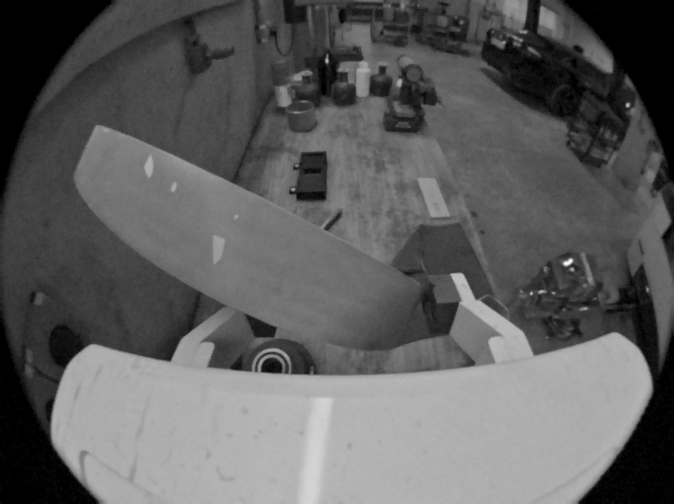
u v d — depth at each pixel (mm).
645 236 896
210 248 54
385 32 5873
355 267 63
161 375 57
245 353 439
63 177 174
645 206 2047
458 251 549
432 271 523
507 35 2717
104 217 55
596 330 1246
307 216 612
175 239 53
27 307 120
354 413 50
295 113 761
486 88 3404
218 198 53
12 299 95
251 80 776
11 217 94
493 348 67
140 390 53
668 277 589
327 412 51
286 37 1238
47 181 149
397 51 4415
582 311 1089
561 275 958
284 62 761
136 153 54
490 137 2458
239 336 92
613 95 1859
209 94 508
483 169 2122
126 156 55
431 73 3602
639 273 964
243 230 55
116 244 280
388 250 555
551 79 2656
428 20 5905
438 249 553
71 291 196
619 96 1755
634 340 1121
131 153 54
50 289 162
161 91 334
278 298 58
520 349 65
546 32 5915
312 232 58
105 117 224
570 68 2360
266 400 53
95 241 240
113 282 273
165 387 54
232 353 91
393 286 72
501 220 1783
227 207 54
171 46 320
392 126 801
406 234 578
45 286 154
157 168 53
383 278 68
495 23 5445
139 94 281
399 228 587
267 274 57
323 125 847
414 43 5059
